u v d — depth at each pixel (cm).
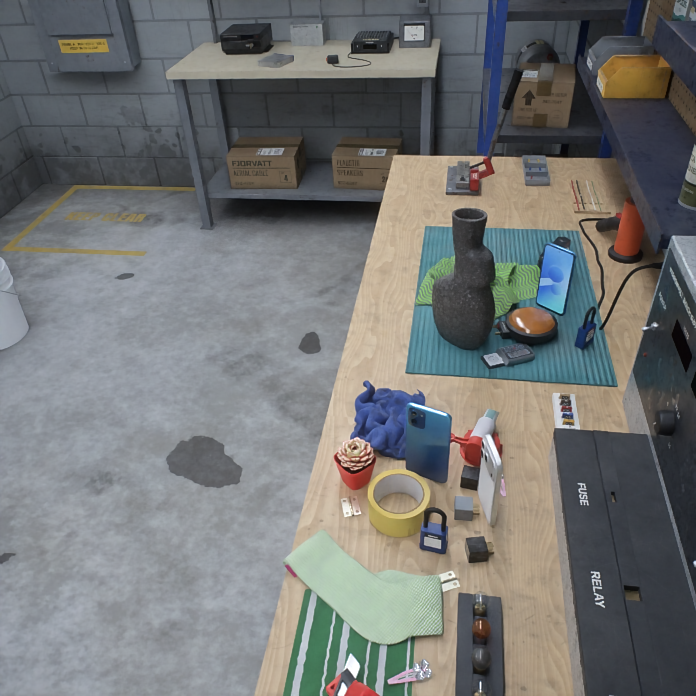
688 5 139.3
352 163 357.7
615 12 198.5
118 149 421.8
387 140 369.9
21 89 406.2
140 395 267.7
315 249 355.6
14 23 380.5
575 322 142.6
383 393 123.8
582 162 210.8
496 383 128.8
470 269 124.9
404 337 142.2
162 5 361.0
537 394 125.7
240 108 391.1
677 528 89.7
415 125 380.3
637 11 194.3
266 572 199.5
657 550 89.1
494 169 209.9
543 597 92.5
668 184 123.3
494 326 140.4
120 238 378.0
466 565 97.2
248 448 241.0
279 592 193.9
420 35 329.9
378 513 100.0
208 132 404.2
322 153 400.8
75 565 204.9
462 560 98.0
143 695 172.1
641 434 106.1
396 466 113.3
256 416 254.2
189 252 360.4
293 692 83.9
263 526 213.0
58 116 413.9
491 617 88.3
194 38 369.4
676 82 156.1
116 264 354.3
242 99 387.4
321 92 377.3
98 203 417.8
